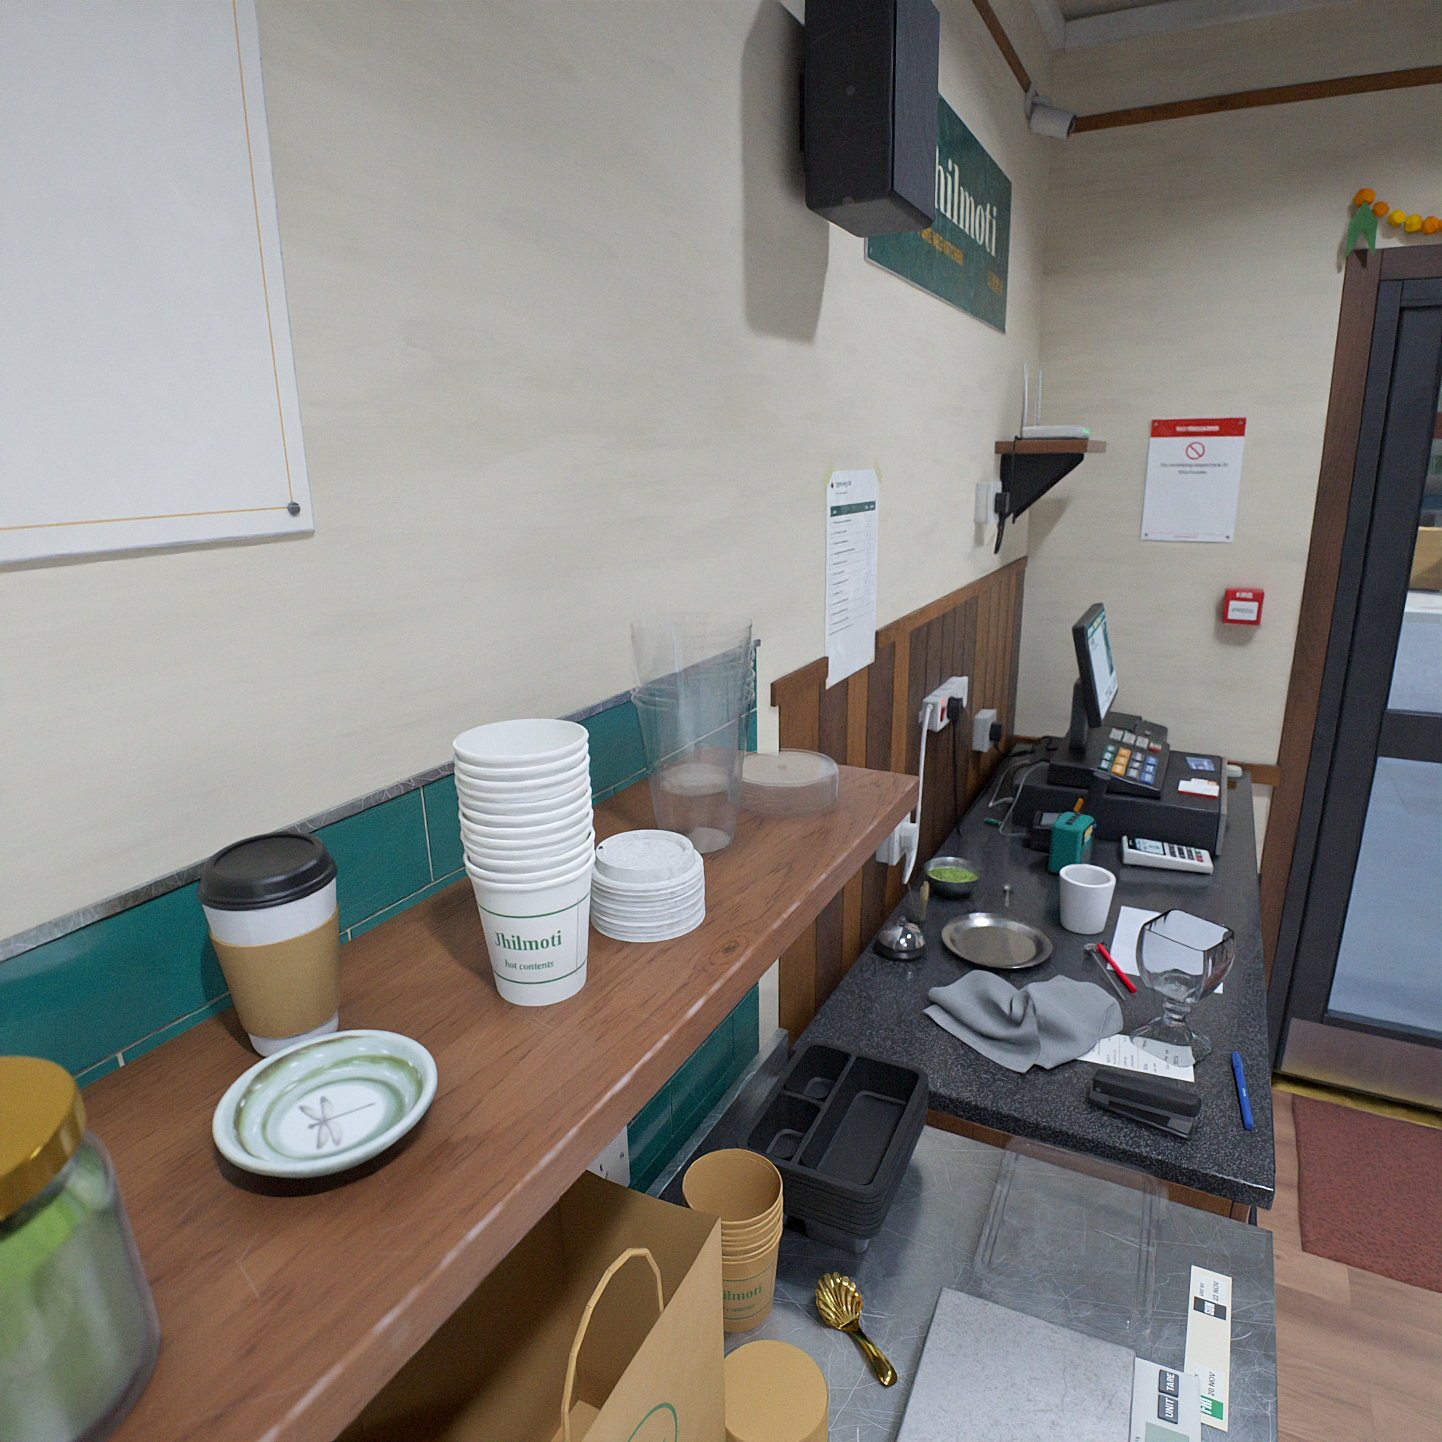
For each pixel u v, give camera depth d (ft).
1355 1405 5.265
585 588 2.511
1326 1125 7.612
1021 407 7.340
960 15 4.868
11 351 1.236
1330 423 6.818
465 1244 1.152
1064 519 7.973
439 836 2.116
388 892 1.996
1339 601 7.093
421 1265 1.115
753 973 1.865
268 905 1.402
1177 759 6.940
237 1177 1.259
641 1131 3.132
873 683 4.762
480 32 1.930
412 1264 1.116
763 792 2.728
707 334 2.918
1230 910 5.279
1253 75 6.499
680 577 2.948
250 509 1.593
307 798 1.790
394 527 1.903
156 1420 0.916
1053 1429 2.371
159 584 1.482
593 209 2.343
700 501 3.003
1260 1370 2.627
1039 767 6.841
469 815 1.562
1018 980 4.642
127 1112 1.391
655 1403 1.915
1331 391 6.763
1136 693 8.042
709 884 2.140
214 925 1.429
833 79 3.029
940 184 4.813
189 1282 1.087
